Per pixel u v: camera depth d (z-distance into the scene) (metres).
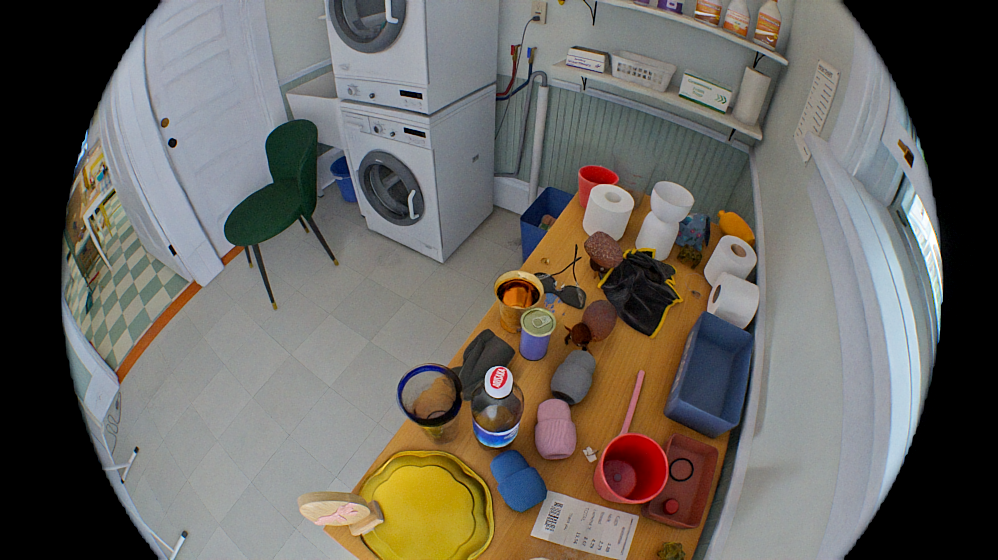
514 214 2.388
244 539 0.995
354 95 1.506
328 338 1.711
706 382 0.644
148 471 1.035
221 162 1.772
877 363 0.205
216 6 1.146
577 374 0.600
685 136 1.508
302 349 1.657
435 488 0.499
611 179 0.964
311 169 1.554
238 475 1.188
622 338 0.716
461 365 0.668
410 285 1.961
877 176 0.403
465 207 2.024
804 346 0.476
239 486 1.155
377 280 1.976
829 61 0.522
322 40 1.925
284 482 1.214
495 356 0.609
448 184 1.767
